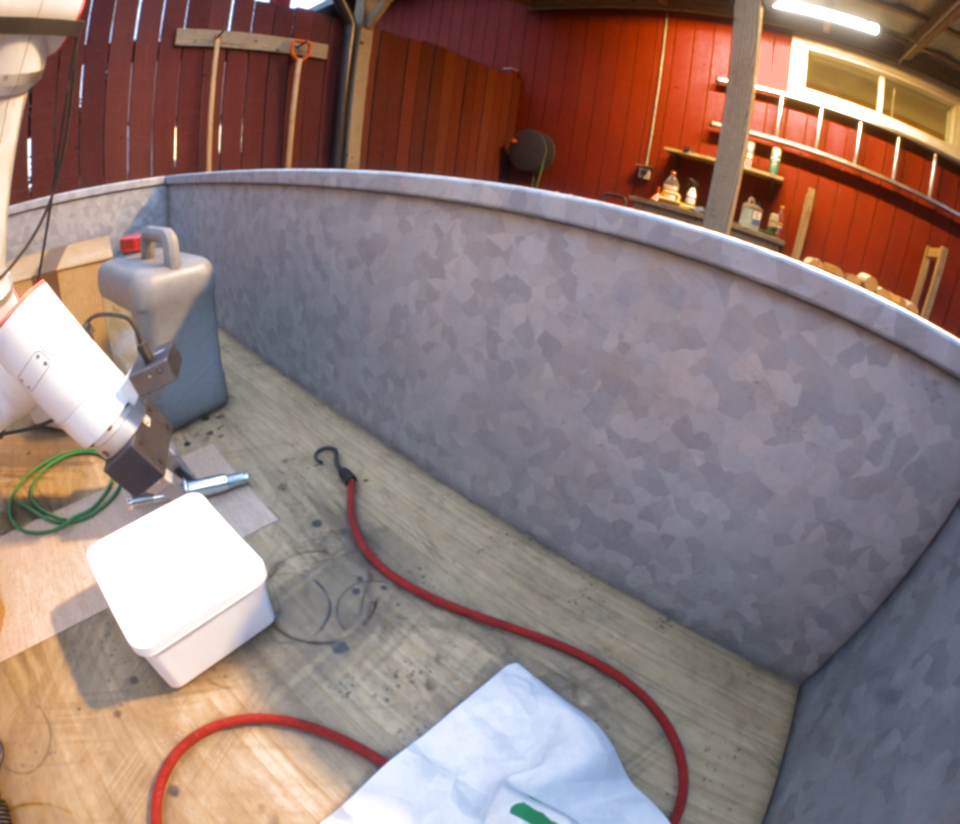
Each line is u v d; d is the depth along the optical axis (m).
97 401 0.293
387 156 2.514
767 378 0.254
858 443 0.218
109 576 0.247
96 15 0.897
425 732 0.258
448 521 0.452
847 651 0.237
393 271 0.451
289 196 0.534
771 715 0.259
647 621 0.357
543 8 2.623
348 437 0.560
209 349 0.527
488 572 0.398
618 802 0.208
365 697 0.276
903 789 0.084
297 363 0.648
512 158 3.216
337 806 0.200
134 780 0.170
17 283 0.451
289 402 0.616
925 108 1.792
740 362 0.264
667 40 2.232
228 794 0.187
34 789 0.124
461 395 0.445
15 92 0.201
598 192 3.069
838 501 0.236
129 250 0.476
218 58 1.453
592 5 2.384
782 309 0.233
